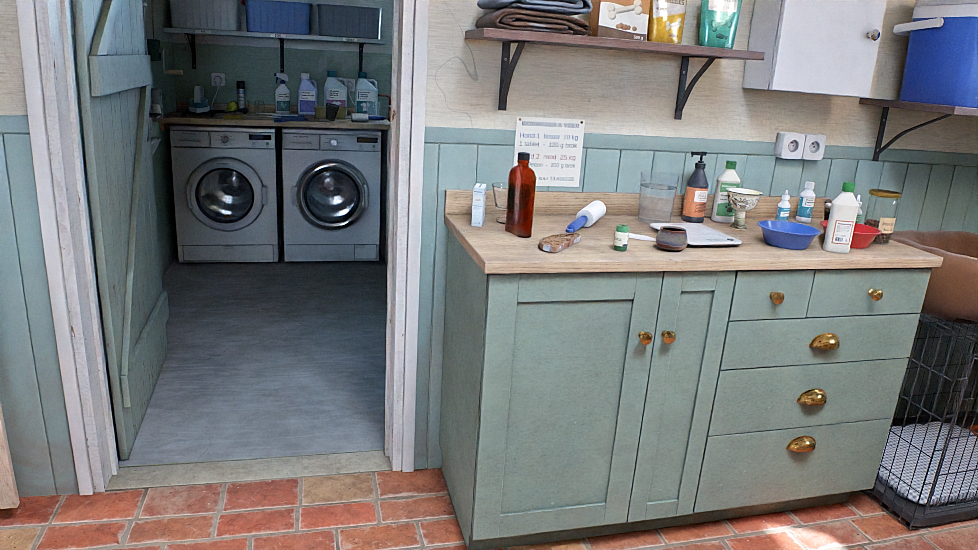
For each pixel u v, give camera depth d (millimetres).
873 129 2288
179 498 2006
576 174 2060
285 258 4307
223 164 4002
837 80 2014
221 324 3313
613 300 1670
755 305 1770
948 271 1963
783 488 1999
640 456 1828
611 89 2018
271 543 1849
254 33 4089
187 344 3064
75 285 1809
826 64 1989
